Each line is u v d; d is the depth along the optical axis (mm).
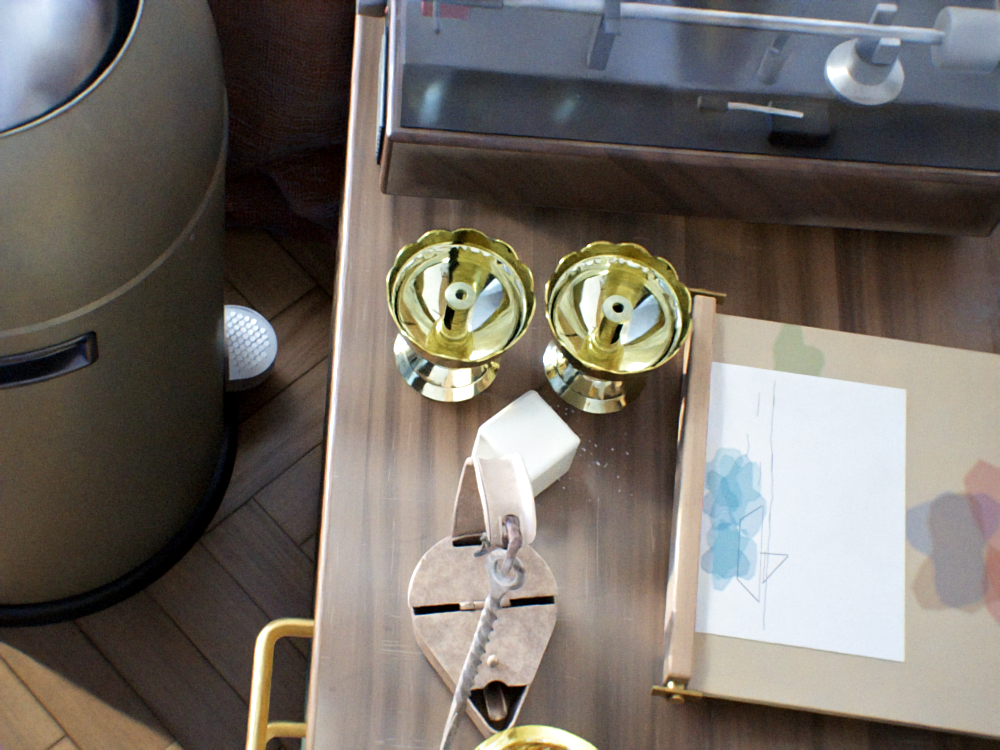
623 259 1010
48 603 1695
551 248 1074
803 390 1028
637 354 1009
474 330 1008
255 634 1728
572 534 999
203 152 1291
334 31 1636
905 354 1045
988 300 1094
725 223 1095
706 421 997
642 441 1027
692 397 1002
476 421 1021
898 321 1080
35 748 1660
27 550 1591
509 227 1077
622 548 999
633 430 1030
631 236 1084
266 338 1773
